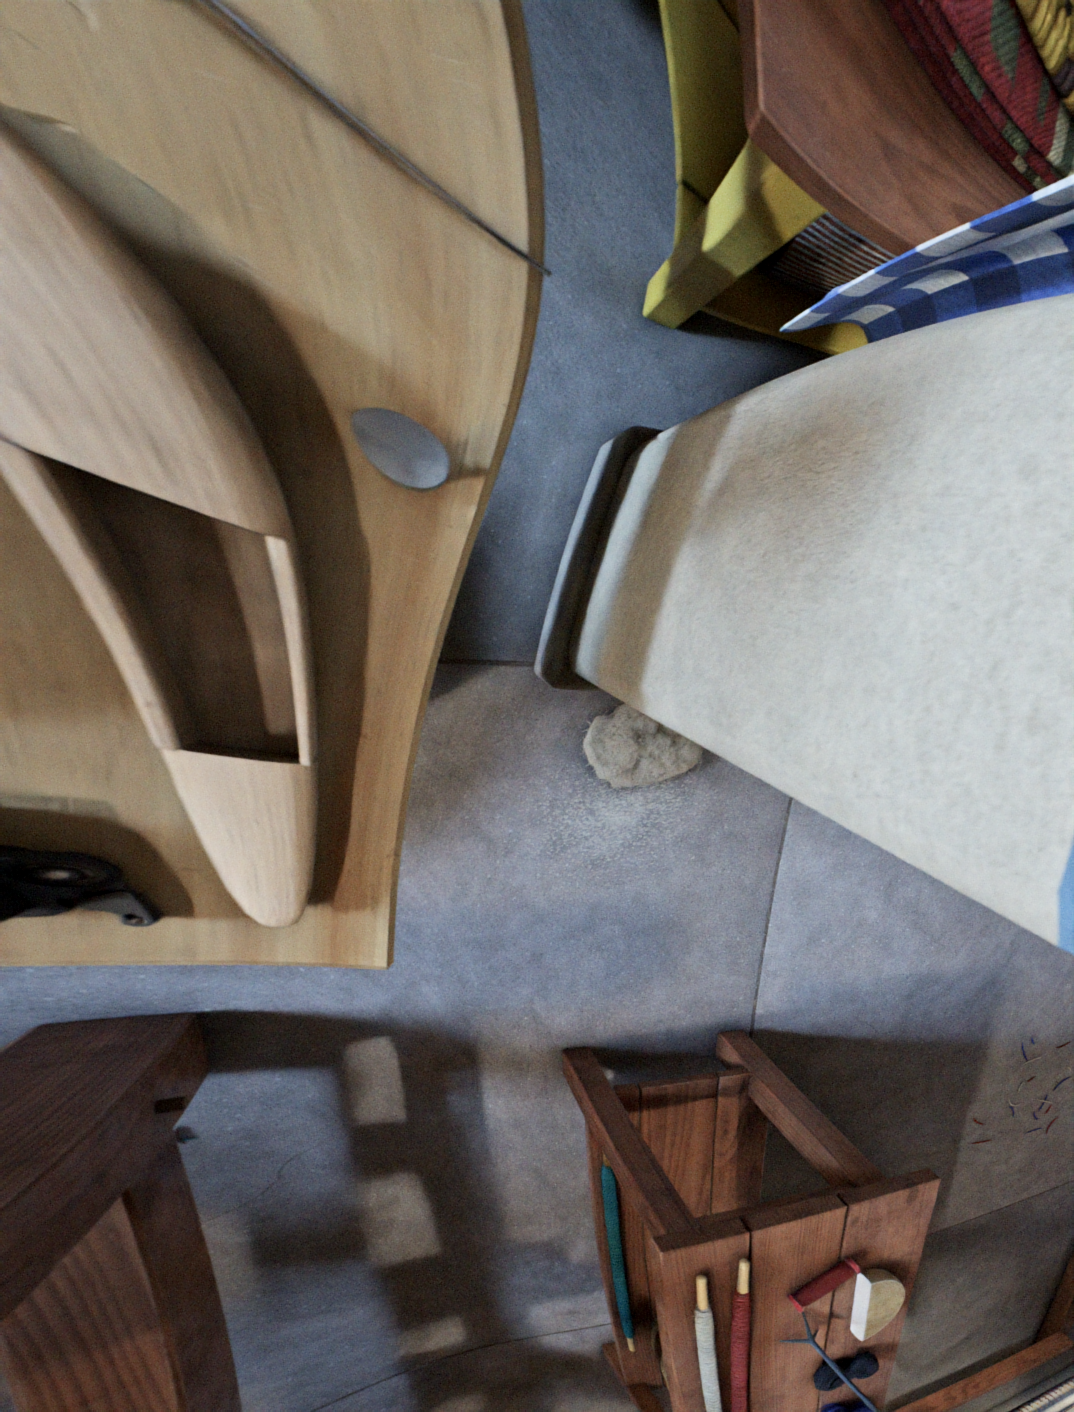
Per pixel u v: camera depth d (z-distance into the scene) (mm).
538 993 997
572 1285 1192
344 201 257
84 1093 529
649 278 654
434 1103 893
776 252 567
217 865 281
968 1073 1796
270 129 248
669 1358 790
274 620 275
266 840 286
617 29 591
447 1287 970
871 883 1383
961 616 295
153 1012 621
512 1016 973
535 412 644
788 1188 1532
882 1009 1526
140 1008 616
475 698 765
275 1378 836
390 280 266
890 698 324
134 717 266
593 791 956
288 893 300
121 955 290
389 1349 923
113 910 277
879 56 373
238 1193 723
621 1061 1147
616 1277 1094
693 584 471
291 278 255
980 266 364
